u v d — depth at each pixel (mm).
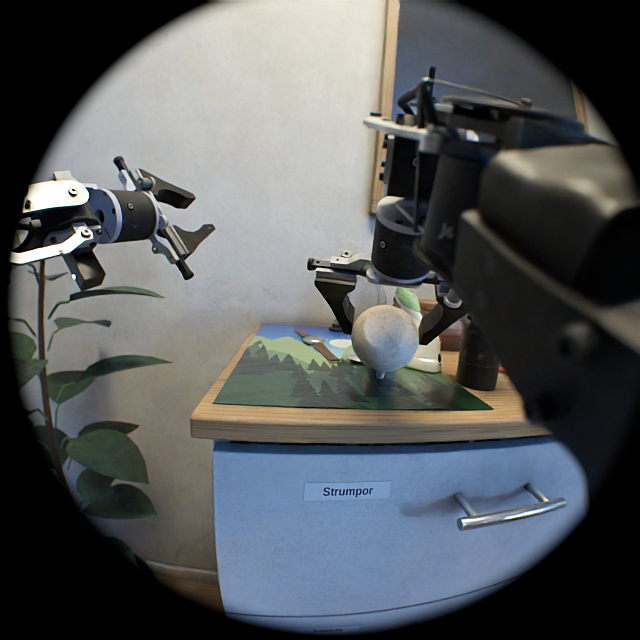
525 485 295
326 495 259
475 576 305
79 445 401
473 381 342
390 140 173
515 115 133
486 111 128
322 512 261
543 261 68
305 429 234
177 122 634
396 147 173
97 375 458
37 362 336
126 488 471
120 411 686
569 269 60
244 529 252
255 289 704
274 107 663
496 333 87
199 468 731
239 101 650
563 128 80
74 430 672
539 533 312
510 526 300
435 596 299
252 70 645
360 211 720
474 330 341
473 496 285
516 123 81
